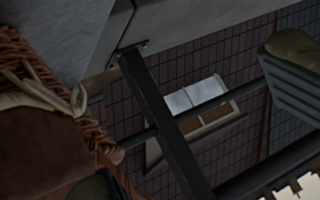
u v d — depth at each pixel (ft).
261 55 0.404
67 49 1.825
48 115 1.151
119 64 3.241
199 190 2.896
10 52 1.331
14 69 1.289
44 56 1.774
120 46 3.083
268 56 0.399
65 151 1.116
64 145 1.125
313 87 0.368
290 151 3.268
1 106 1.089
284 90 0.416
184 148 2.996
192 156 2.989
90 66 3.123
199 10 3.240
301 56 0.382
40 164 1.055
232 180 3.033
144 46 3.210
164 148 3.019
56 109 1.174
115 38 2.912
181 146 2.996
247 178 3.051
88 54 1.980
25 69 1.314
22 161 1.037
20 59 1.317
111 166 1.207
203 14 3.357
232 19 3.832
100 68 3.258
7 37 1.379
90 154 1.156
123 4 2.663
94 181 0.351
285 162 3.208
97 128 1.324
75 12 1.589
